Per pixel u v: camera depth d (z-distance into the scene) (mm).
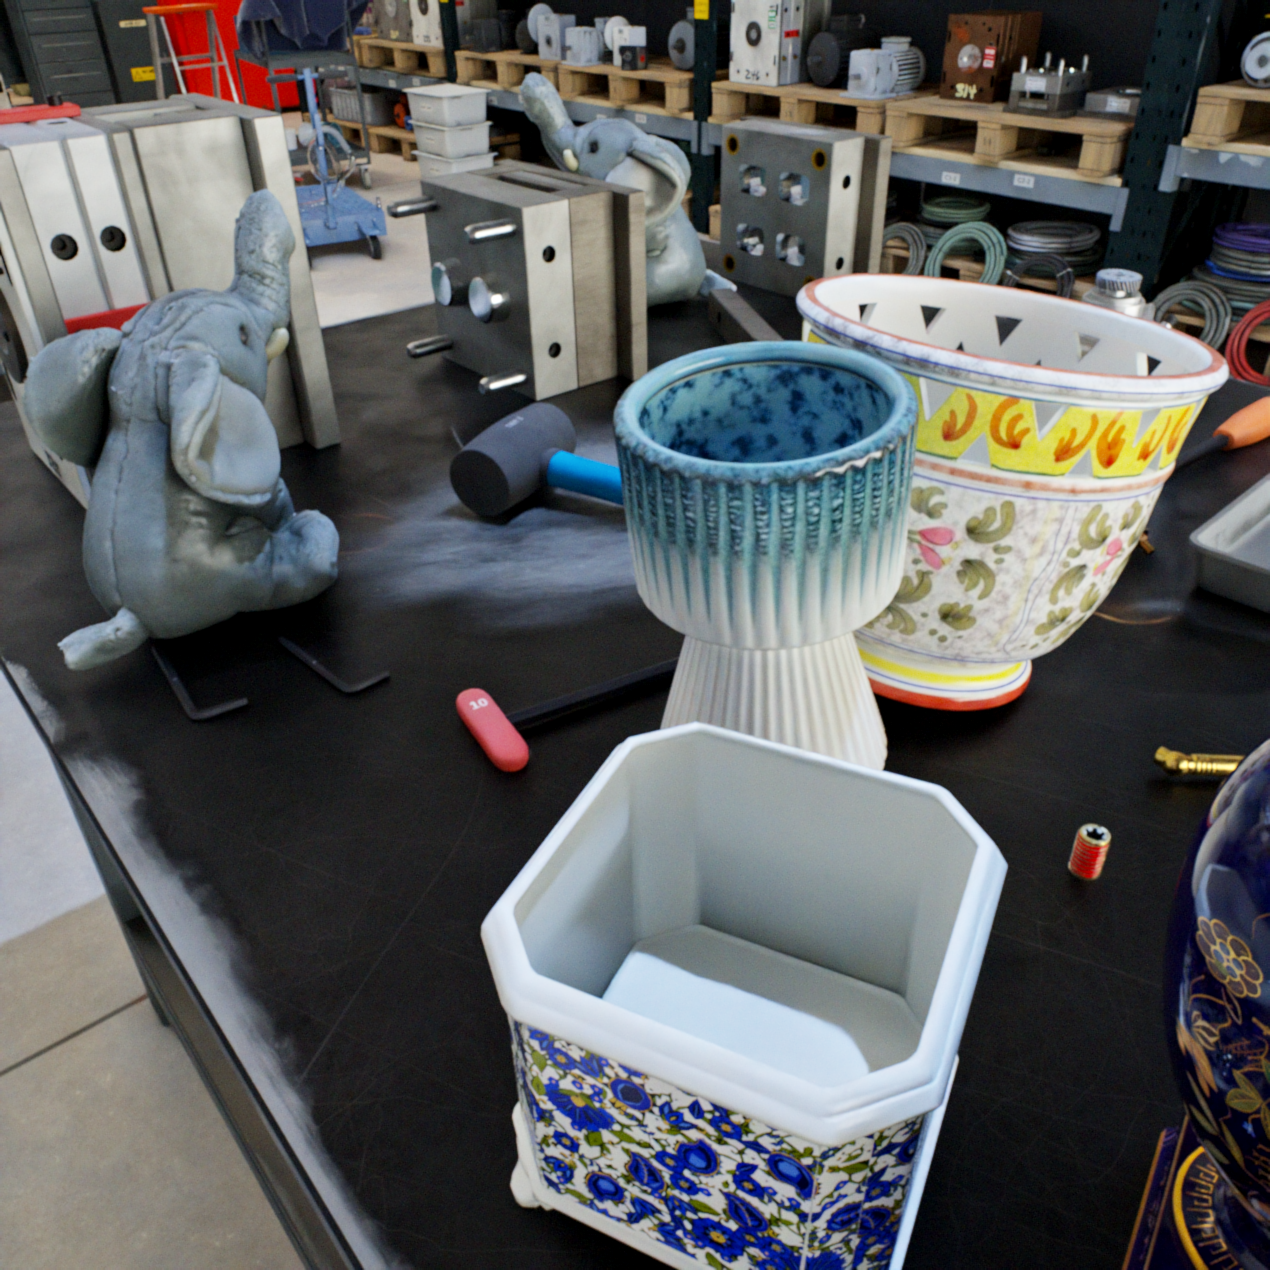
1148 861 579
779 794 452
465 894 571
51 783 2033
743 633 516
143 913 583
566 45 5665
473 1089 476
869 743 607
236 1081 1250
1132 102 3761
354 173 6930
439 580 844
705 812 476
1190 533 878
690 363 560
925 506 577
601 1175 383
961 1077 475
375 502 960
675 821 476
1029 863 580
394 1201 435
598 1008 335
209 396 683
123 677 745
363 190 6482
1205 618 774
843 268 1401
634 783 456
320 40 5975
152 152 881
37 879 1828
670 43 5306
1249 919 279
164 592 729
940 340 733
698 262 1392
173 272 930
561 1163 392
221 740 684
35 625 803
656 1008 479
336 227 5062
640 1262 413
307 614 807
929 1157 417
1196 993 303
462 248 1155
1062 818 608
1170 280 4120
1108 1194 431
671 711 627
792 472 461
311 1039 499
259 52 5966
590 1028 334
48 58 7820
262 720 701
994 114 4005
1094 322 693
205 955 542
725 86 4892
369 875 584
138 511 720
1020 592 593
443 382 1206
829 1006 478
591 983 466
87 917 1755
